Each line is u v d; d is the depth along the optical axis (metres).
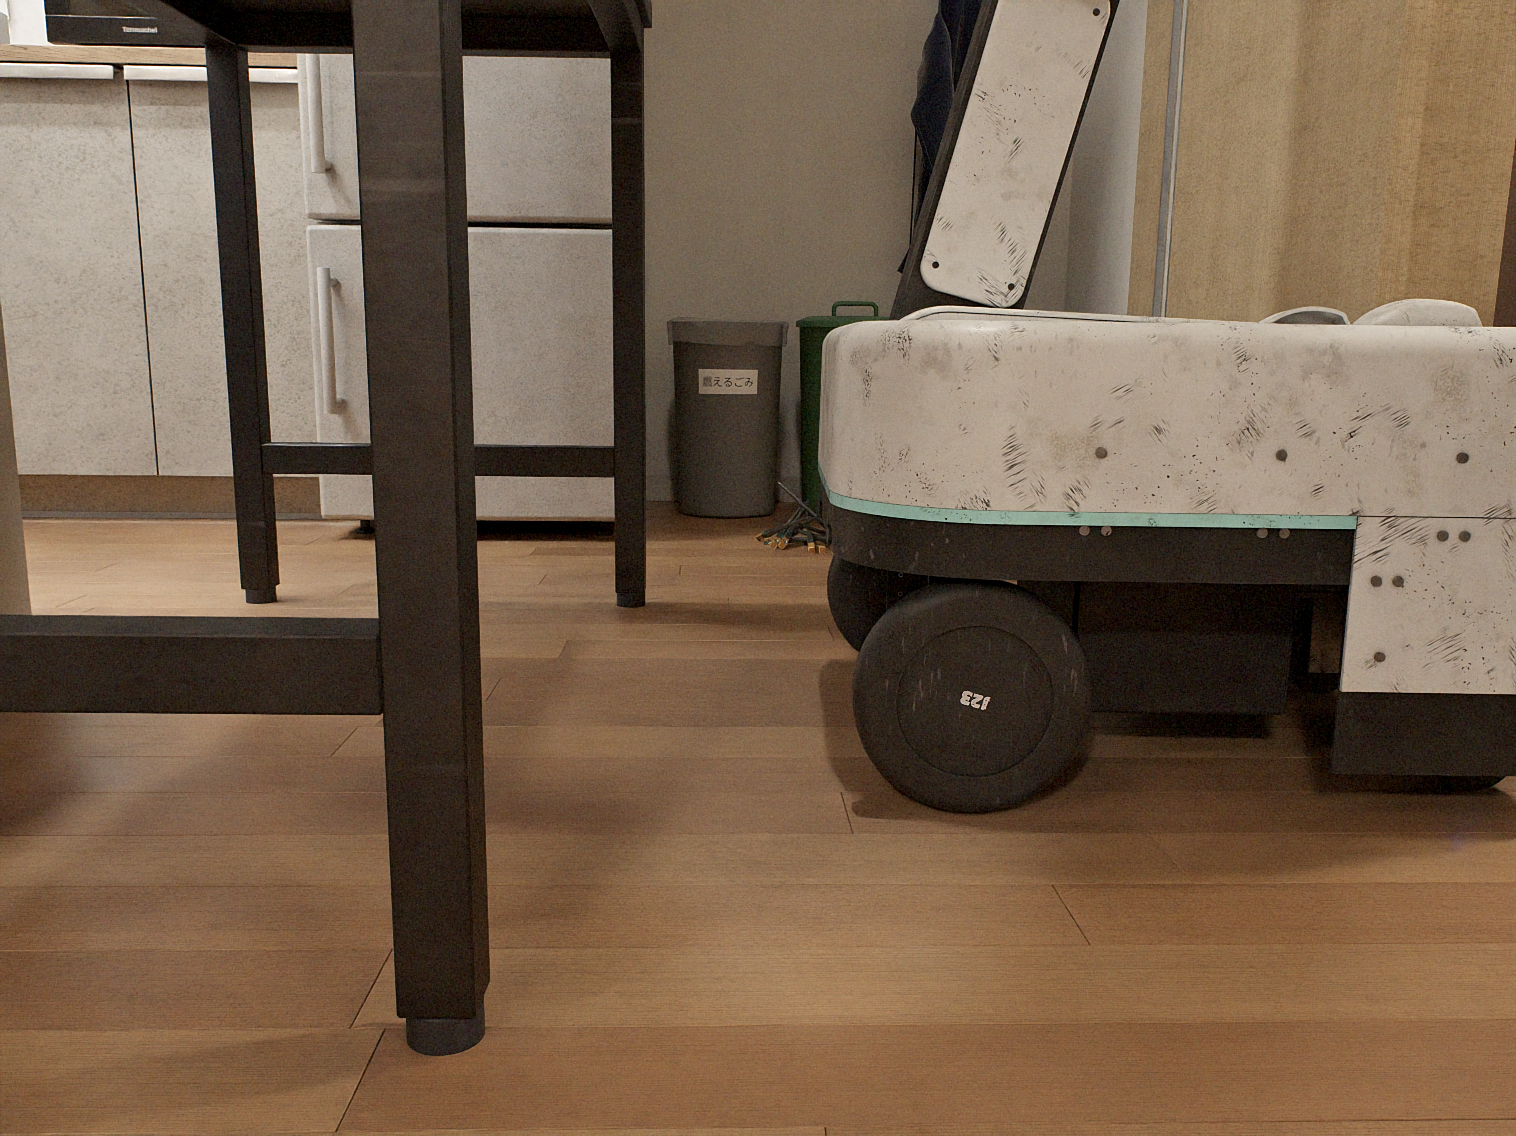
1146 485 0.916
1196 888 0.857
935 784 0.976
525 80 2.149
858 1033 0.670
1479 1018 0.694
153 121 2.355
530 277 2.211
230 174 1.631
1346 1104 0.613
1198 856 0.911
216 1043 0.653
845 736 1.182
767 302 2.871
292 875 0.859
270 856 0.890
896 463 0.946
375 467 0.587
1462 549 0.922
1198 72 1.982
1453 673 0.938
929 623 0.951
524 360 2.238
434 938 0.632
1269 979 0.734
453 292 0.576
